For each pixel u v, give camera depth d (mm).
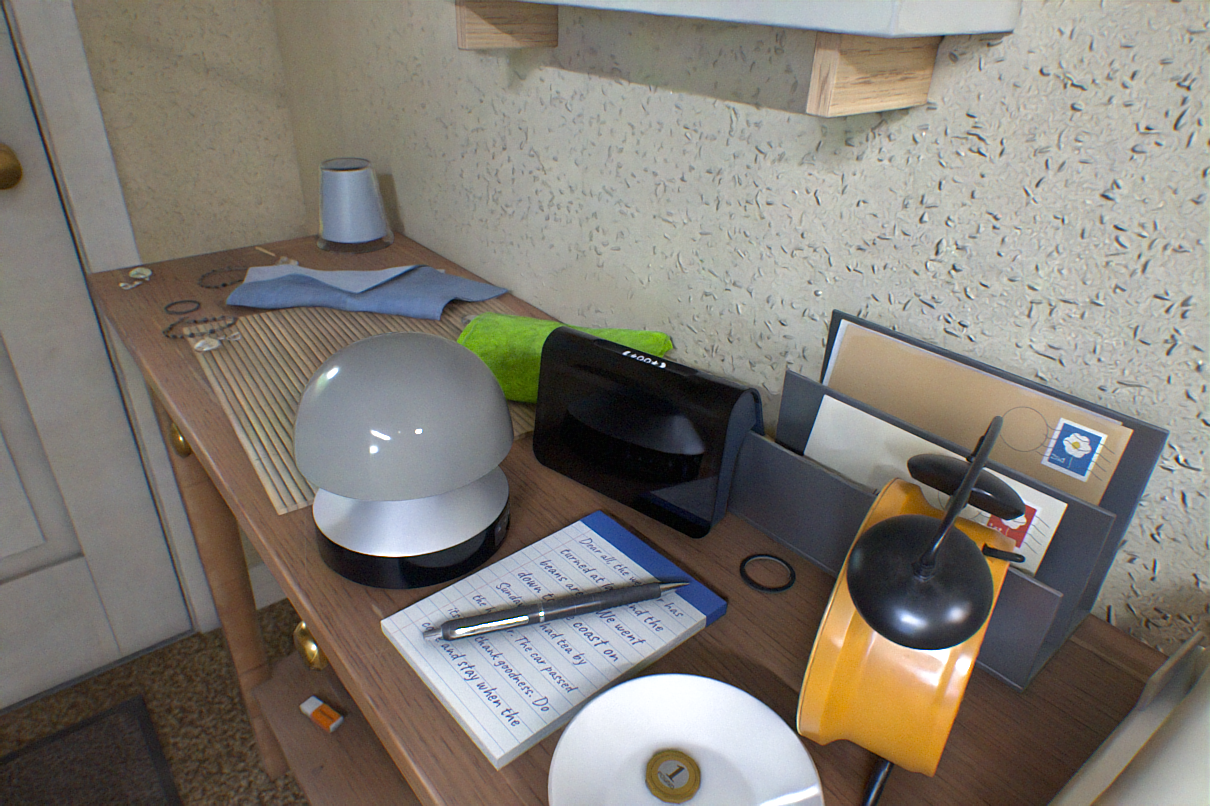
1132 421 386
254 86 1160
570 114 681
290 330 719
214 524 968
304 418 407
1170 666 338
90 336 1157
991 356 450
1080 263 400
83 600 1305
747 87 528
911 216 463
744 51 521
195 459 919
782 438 508
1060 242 404
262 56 1151
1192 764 267
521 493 518
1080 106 379
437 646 390
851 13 341
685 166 593
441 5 789
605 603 410
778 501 470
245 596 1039
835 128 486
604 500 514
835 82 379
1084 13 367
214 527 970
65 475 1210
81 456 1214
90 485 1240
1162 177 362
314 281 821
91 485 1241
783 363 574
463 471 408
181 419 588
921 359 456
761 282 568
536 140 731
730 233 577
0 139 1003
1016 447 423
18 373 1117
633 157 635
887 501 318
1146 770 269
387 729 359
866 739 311
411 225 988
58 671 1325
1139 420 385
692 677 357
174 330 721
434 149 886
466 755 347
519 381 612
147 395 1223
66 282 1111
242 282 830
